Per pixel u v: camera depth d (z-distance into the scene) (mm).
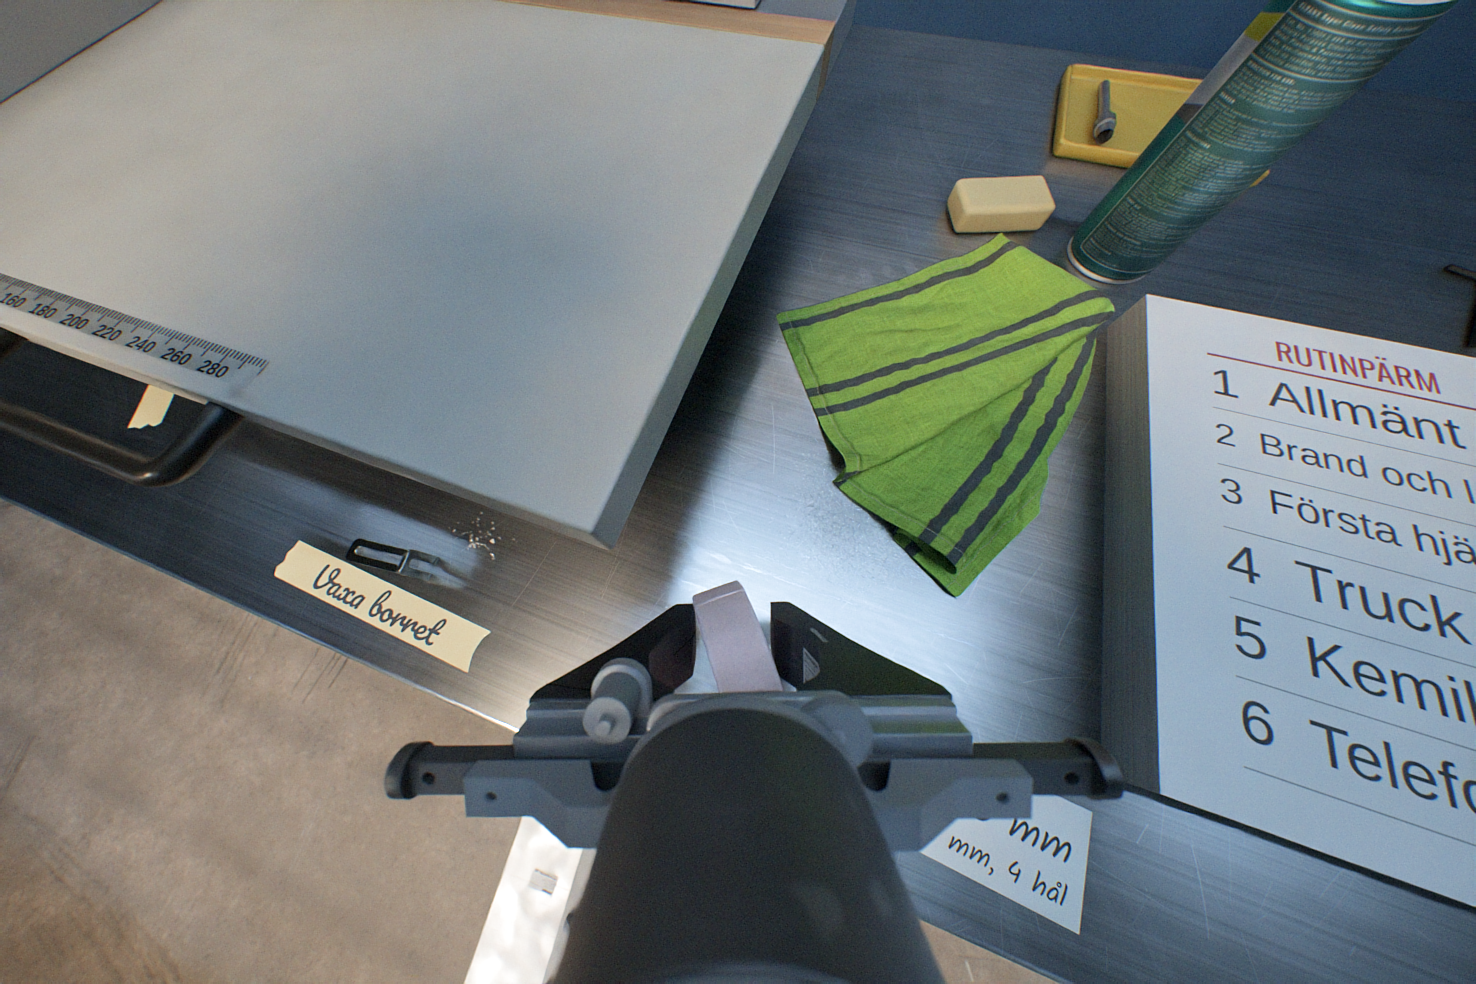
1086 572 238
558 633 238
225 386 161
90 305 180
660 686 122
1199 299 305
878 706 110
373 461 162
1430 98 376
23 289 185
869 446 258
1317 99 205
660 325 163
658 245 180
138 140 225
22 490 287
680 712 89
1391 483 219
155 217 200
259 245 190
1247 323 260
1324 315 295
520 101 223
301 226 194
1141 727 191
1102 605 231
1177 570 208
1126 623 214
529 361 160
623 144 206
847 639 149
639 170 198
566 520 136
